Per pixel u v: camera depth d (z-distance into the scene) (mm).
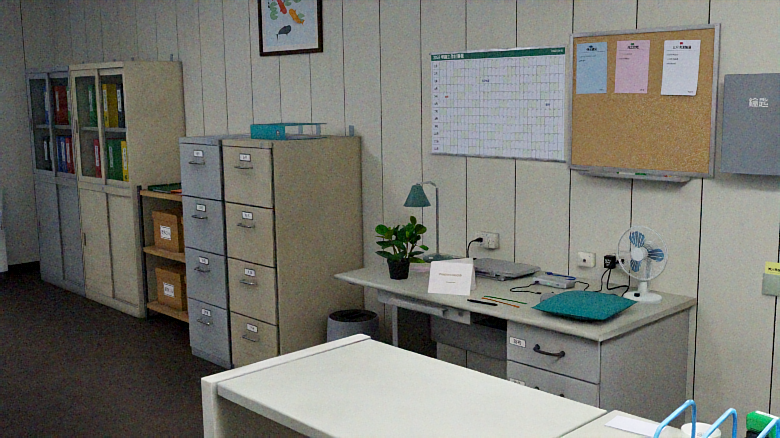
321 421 1511
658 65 3285
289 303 4399
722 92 3124
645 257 3228
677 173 3276
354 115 4653
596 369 2876
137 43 6380
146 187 5830
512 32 3797
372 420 1512
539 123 3745
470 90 4016
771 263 3063
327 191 4501
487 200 4022
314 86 4879
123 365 4883
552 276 3708
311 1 4796
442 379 1720
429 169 4280
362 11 4506
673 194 3316
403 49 4315
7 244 7420
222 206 4622
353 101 4645
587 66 3519
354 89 4627
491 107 3934
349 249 4653
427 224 4337
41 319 5918
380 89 4476
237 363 4687
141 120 5753
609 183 3522
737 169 3026
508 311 3137
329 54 4748
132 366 4863
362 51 4543
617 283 3551
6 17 7220
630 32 3352
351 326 4266
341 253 4615
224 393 1703
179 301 5628
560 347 2977
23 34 7332
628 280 3511
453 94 4098
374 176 4591
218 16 5526
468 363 4240
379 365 1814
